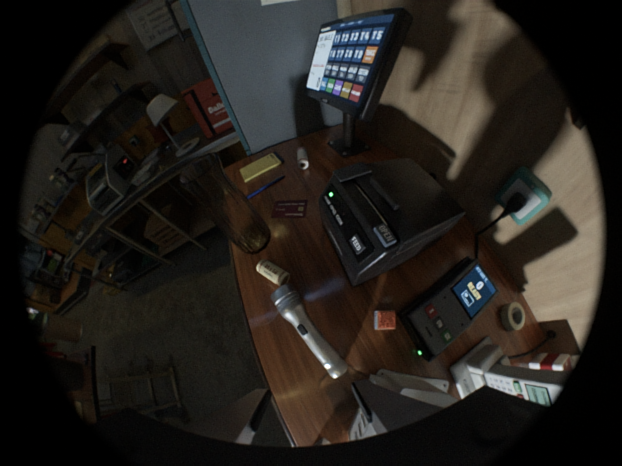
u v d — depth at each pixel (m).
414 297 0.245
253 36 0.257
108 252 1.073
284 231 0.355
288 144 0.548
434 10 0.103
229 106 0.395
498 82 0.109
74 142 0.379
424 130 0.306
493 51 0.084
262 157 0.529
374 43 0.175
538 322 0.142
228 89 0.352
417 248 0.219
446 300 0.193
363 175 0.225
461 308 0.180
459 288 0.193
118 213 0.741
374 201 0.200
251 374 0.884
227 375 0.884
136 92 0.525
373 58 0.190
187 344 1.017
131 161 0.826
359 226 0.194
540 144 0.097
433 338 0.175
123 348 0.981
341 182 0.225
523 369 0.075
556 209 0.102
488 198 0.227
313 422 0.166
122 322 1.146
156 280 1.382
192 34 0.205
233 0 0.160
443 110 0.233
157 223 1.076
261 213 0.392
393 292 0.257
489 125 0.164
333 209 0.233
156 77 0.578
